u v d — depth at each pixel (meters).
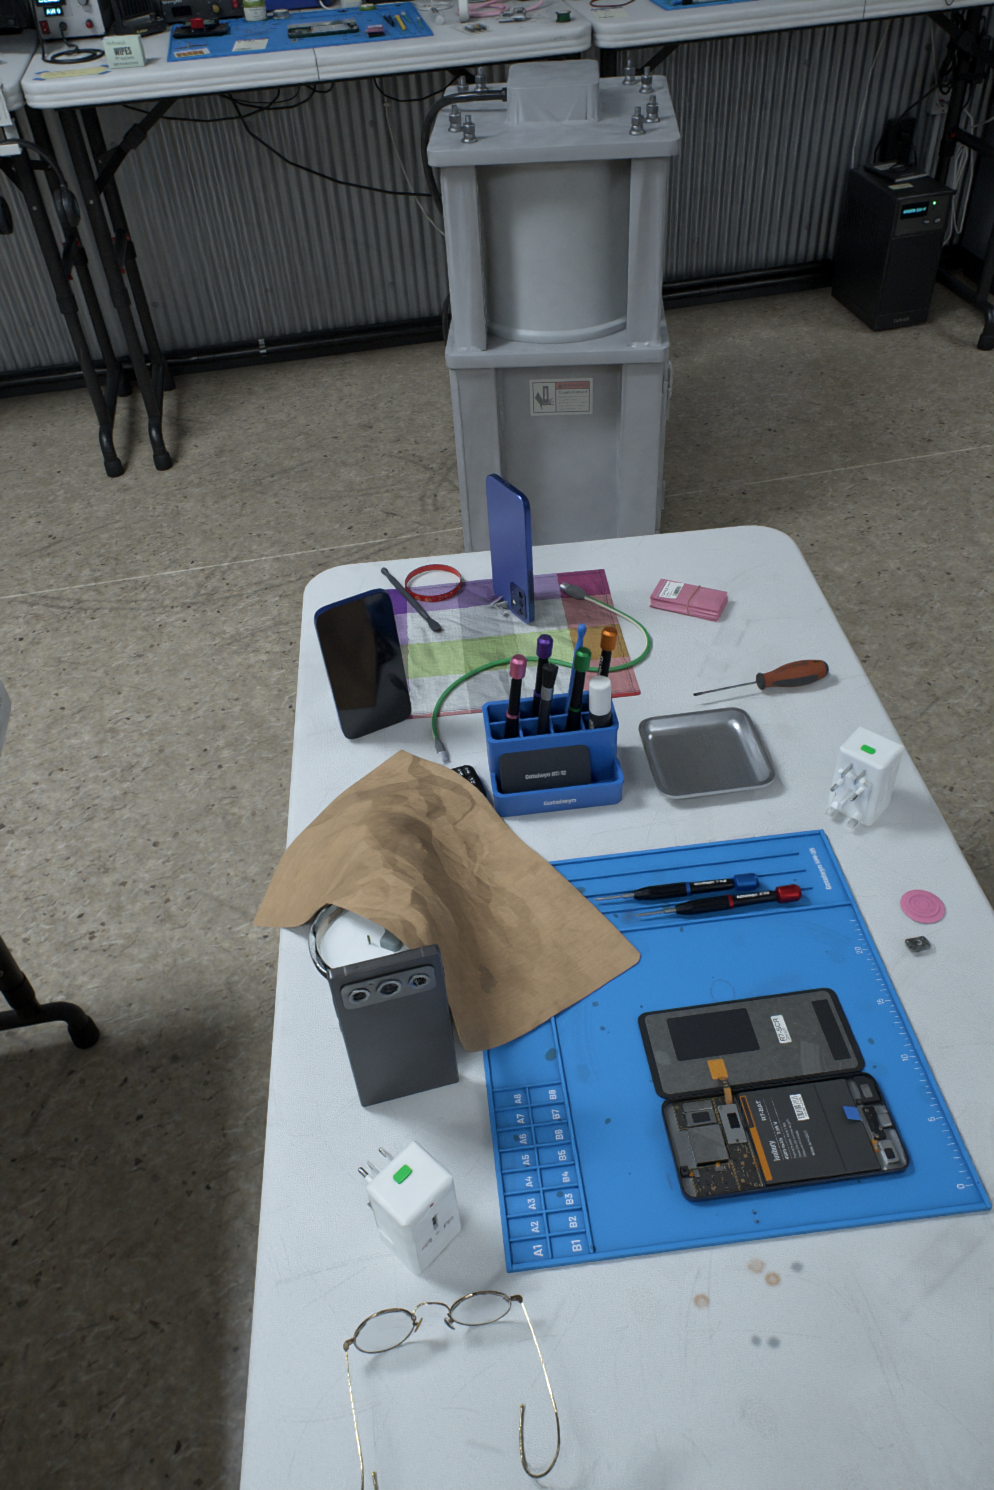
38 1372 1.302
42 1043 1.628
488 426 2.247
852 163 3.259
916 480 2.645
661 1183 0.785
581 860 1.006
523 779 1.052
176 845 1.904
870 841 1.010
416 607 1.302
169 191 3.000
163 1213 1.431
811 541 2.481
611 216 2.033
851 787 1.002
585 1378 0.699
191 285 3.164
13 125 2.322
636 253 2.013
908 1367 0.695
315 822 1.062
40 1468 1.231
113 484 2.846
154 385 3.006
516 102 1.960
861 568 2.394
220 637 2.338
